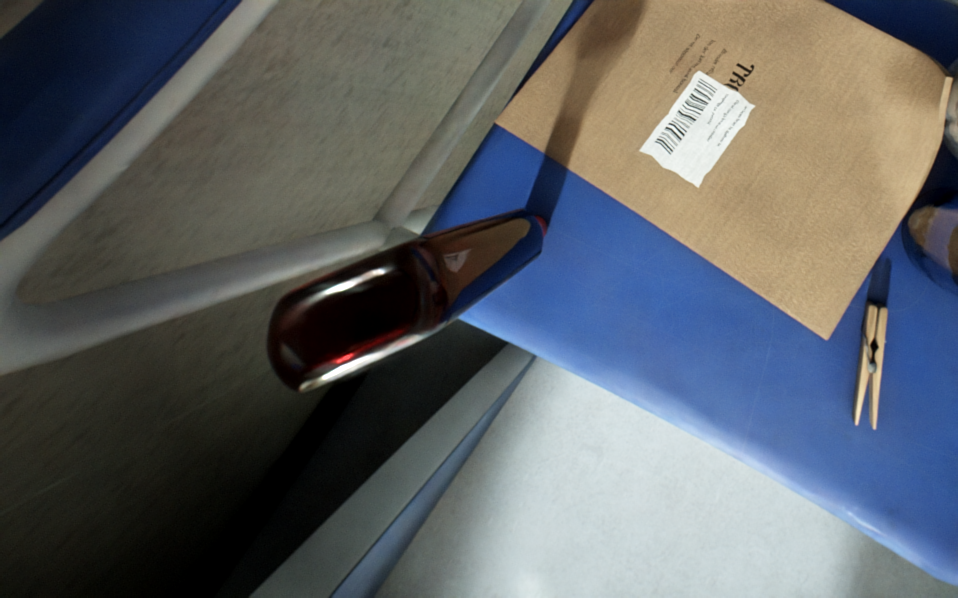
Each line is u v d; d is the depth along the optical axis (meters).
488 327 0.364
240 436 0.596
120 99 0.196
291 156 0.437
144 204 0.354
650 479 0.762
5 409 0.362
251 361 0.539
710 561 0.746
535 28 0.722
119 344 0.400
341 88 0.446
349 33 0.424
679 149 0.380
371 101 0.488
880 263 0.370
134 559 0.561
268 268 0.323
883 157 0.374
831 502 0.345
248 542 0.737
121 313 0.257
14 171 0.187
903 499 0.343
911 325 0.362
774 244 0.367
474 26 0.580
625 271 0.366
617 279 0.365
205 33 0.205
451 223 0.374
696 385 0.353
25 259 0.210
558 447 0.769
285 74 0.391
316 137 0.450
